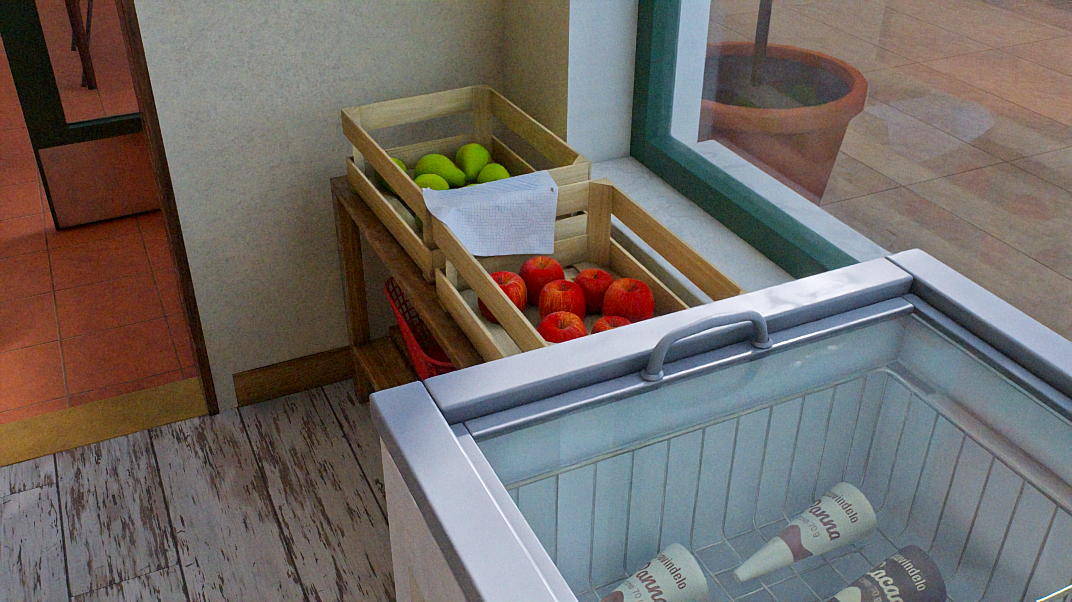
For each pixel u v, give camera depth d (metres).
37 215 3.036
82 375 2.355
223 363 2.189
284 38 1.902
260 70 1.913
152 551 1.888
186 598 1.794
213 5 1.819
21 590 1.808
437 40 2.037
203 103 1.897
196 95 1.884
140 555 1.880
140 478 2.058
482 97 1.989
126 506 1.989
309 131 2.014
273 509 1.984
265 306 2.165
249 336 2.184
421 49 2.031
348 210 1.916
